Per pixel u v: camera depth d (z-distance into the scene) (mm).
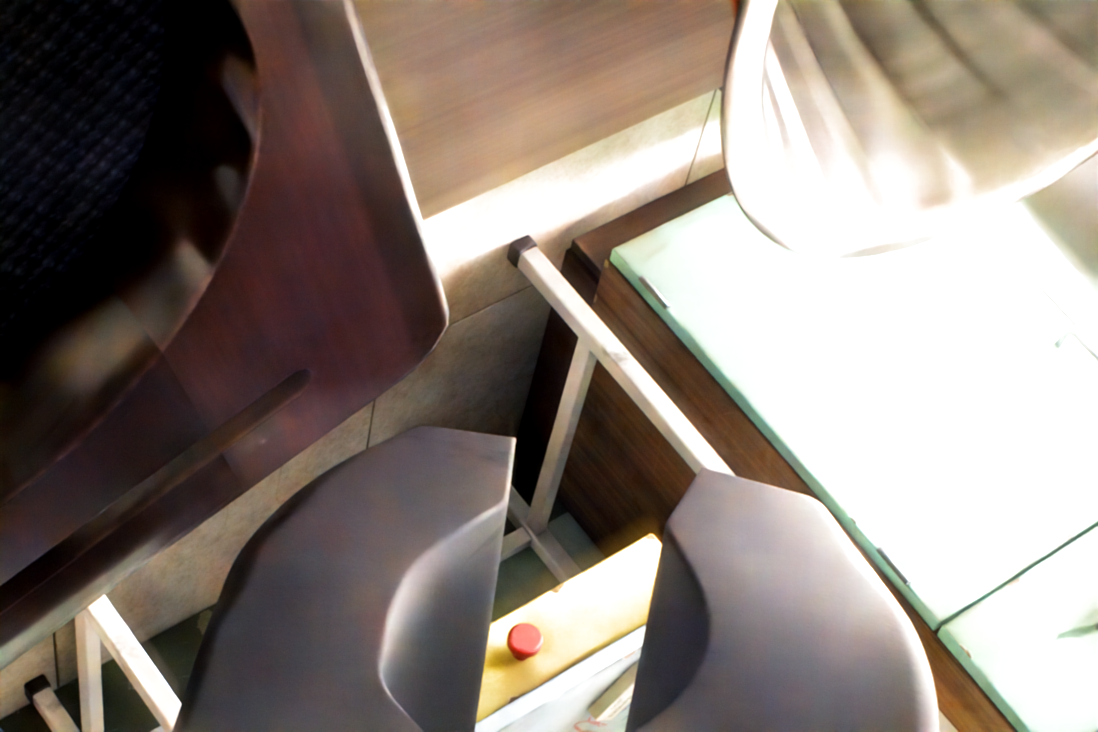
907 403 2136
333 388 203
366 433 2328
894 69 236
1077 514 2101
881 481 2087
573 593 1979
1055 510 2099
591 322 2142
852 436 2107
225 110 166
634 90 363
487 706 1914
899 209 233
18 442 185
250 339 187
